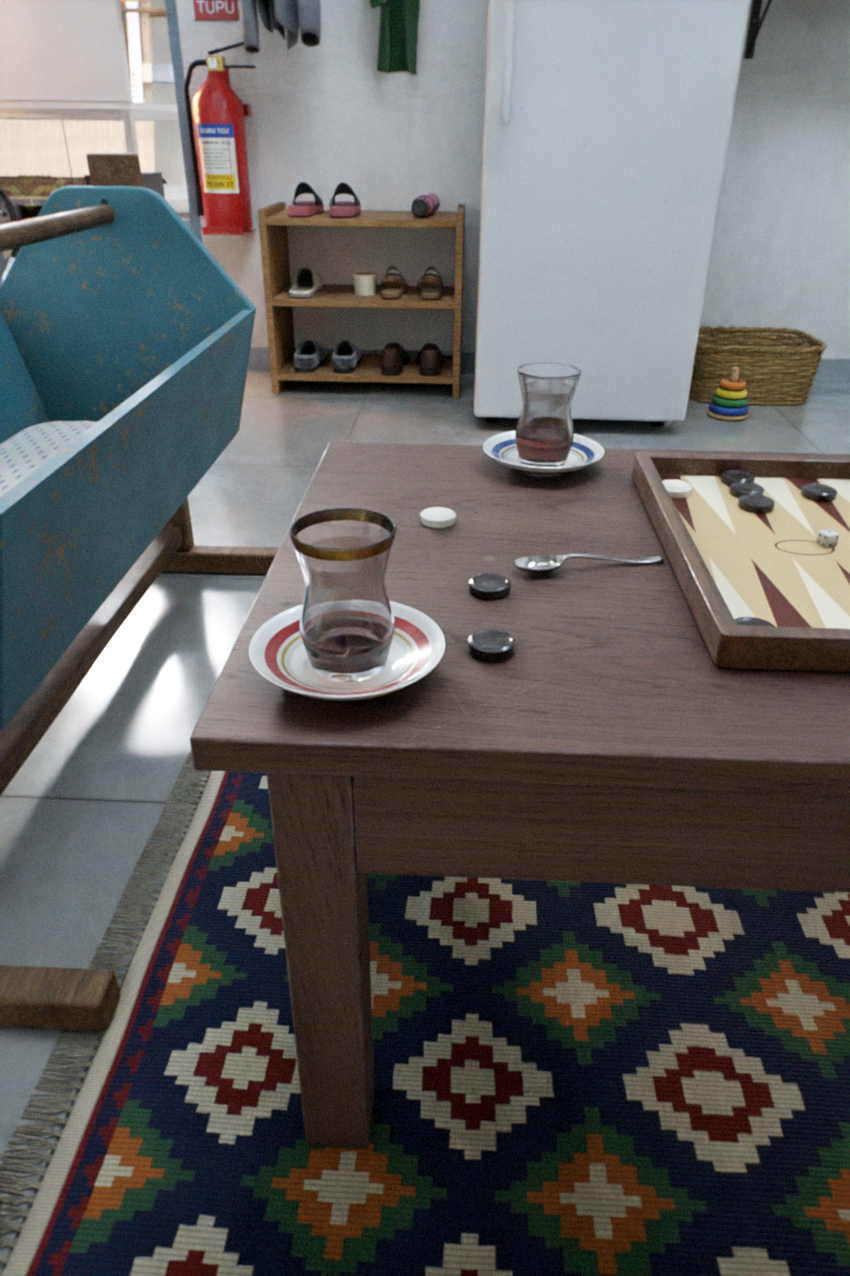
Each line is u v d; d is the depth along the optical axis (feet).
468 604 1.921
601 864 1.726
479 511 2.388
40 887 3.047
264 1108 2.357
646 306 7.056
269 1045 2.519
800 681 1.665
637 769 1.482
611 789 1.631
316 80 8.196
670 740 1.500
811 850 1.683
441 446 2.871
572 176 6.618
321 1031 2.027
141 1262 2.036
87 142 18.802
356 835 1.719
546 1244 2.076
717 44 6.166
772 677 1.676
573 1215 2.132
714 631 1.714
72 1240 2.074
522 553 2.154
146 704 4.013
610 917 2.940
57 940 2.850
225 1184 2.187
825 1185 2.199
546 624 1.847
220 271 4.205
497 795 1.651
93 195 4.062
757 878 1.725
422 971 2.744
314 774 1.521
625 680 1.662
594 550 2.174
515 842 1.707
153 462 3.168
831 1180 2.209
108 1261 2.037
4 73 9.814
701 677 1.674
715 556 2.092
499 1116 2.344
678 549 2.023
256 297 9.190
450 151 8.436
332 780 1.651
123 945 2.826
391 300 8.220
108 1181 2.191
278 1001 2.646
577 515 2.369
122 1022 2.581
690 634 1.816
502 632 1.763
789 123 8.194
